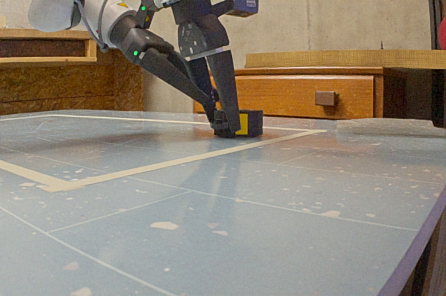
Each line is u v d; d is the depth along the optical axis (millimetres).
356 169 360
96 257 176
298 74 1190
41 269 159
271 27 1616
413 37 1255
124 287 149
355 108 1079
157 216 237
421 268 1290
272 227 216
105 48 640
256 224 222
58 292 141
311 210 244
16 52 1477
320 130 677
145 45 586
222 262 173
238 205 259
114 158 432
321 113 1147
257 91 1278
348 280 150
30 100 1908
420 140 547
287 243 193
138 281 154
